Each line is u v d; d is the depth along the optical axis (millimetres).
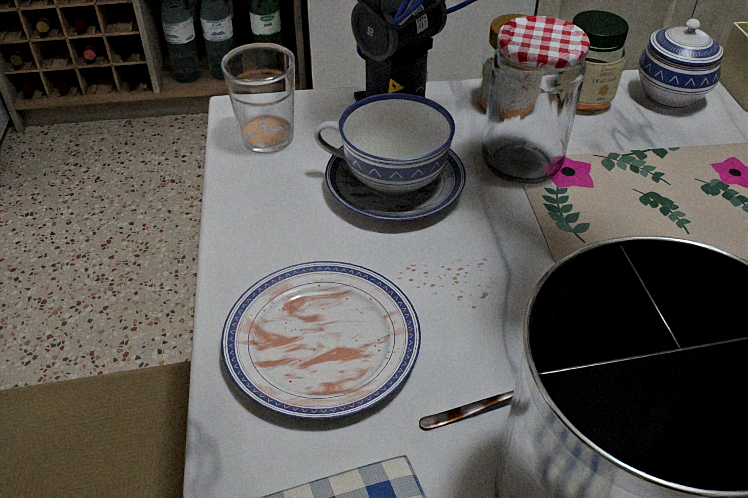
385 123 743
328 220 704
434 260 666
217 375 574
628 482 331
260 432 537
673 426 431
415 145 745
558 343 481
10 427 887
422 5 724
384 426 541
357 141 732
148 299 1646
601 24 784
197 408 552
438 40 1882
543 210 712
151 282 1684
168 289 1669
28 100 2057
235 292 637
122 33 1956
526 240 685
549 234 687
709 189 736
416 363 583
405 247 678
